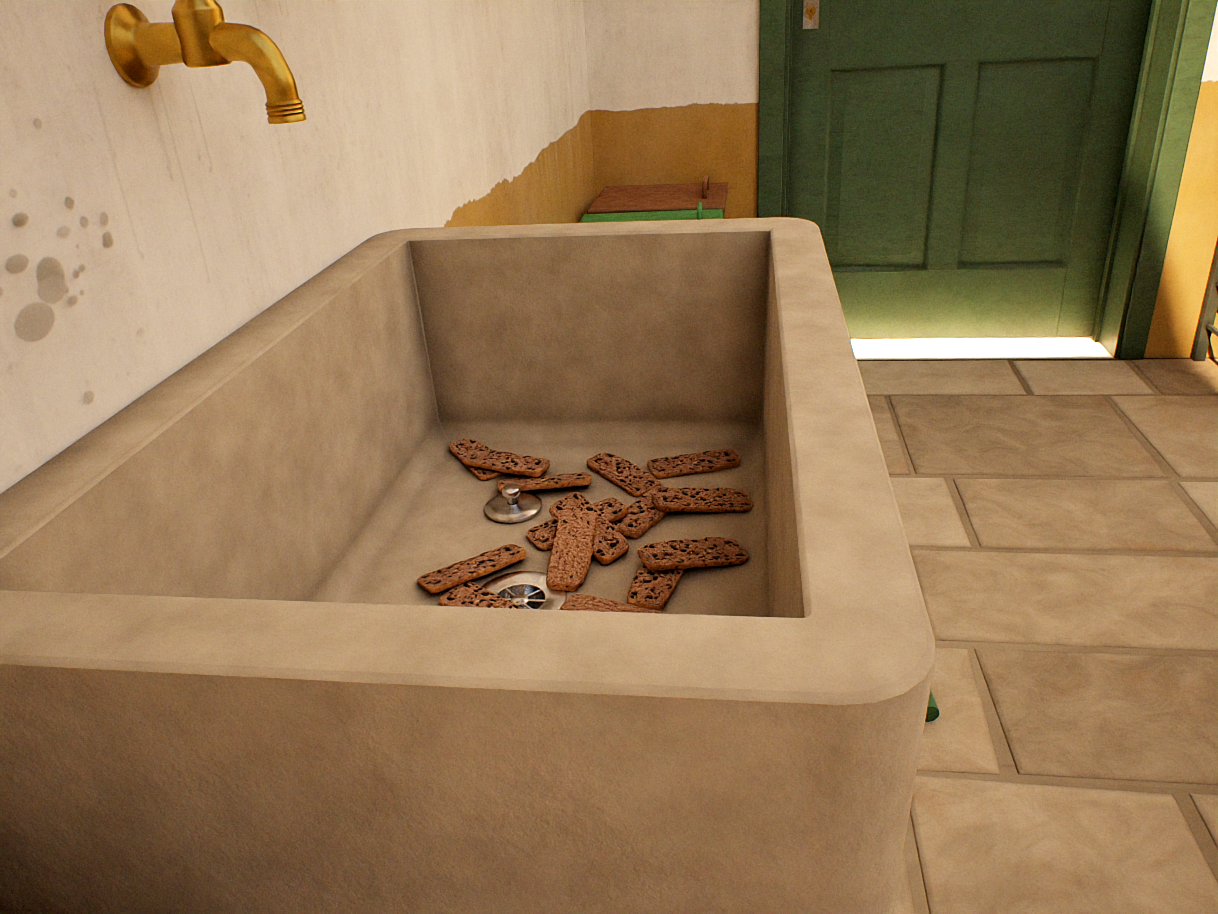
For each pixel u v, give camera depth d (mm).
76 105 588
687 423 1070
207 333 736
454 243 1016
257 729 384
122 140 633
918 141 2594
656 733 355
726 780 361
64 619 408
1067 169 2576
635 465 1007
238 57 625
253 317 806
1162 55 2325
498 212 1609
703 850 382
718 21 2382
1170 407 2328
